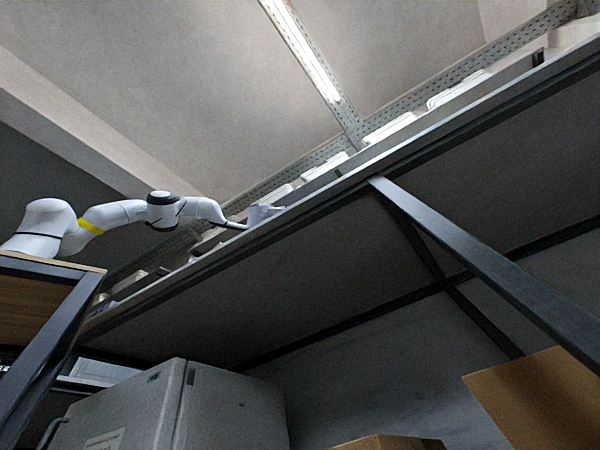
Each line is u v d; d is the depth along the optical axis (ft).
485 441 2.303
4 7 5.867
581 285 2.734
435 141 2.009
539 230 2.996
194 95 7.574
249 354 4.006
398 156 2.071
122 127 7.855
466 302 3.040
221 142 8.592
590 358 0.760
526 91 1.854
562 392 1.045
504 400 1.118
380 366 3.206
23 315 1.973
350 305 3.482
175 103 7.638
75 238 2.770
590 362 0.764
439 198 2.436
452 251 1.262
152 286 2.661
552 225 2.969
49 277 1.636
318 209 2.207
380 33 7.241
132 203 3.230
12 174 8.287
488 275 1.076
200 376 2.381
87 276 1.734
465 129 1.914
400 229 2.639
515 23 6.658
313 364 3.695
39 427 4.707
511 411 1.084
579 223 3.176
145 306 2.700
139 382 2.324
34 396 1.987
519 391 1.113
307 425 3.164
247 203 7.822
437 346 3.034
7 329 2.053
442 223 1.393
